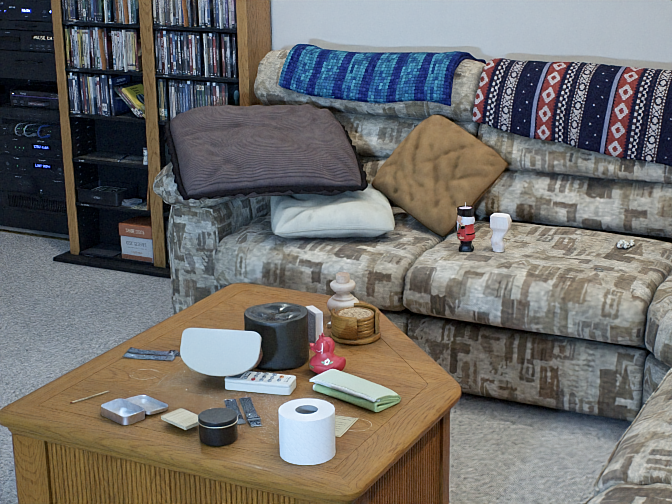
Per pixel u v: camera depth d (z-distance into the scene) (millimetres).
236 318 3393
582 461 3601
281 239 4205
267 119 4386
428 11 4744
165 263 5348
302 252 4126
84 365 3087
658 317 3572
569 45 4535
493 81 4329
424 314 4091
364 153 4585
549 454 3647
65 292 5122
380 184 4331
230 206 4423
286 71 4655
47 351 4494
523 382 3892
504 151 4334
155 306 4940
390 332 3273
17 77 5814
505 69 4334
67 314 4867
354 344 3185
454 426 3840
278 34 5056
